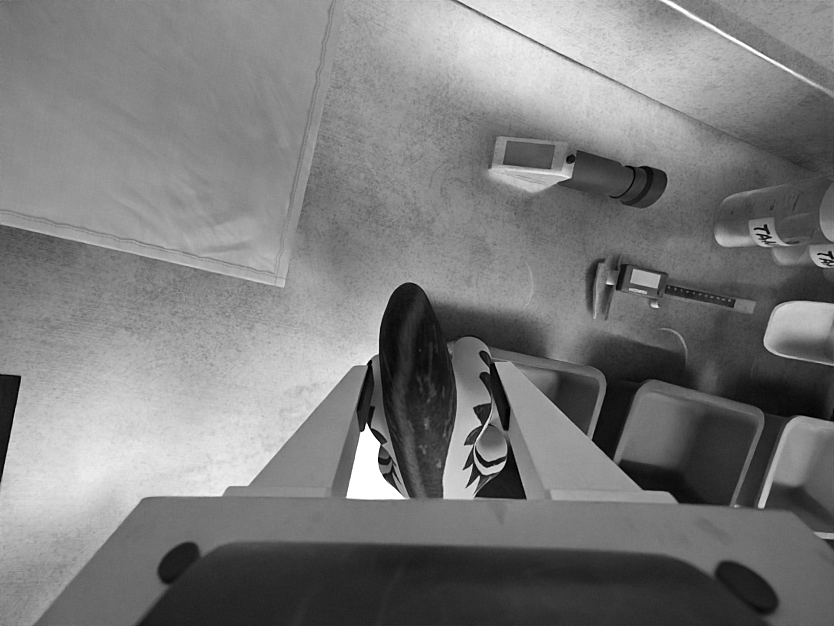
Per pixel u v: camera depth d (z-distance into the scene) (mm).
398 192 317
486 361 175
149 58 258
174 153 270
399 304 140
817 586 52
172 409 298
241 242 291
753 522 61
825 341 482
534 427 114
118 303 277
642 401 421
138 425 294
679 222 399
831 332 479
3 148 247
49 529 290
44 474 283
